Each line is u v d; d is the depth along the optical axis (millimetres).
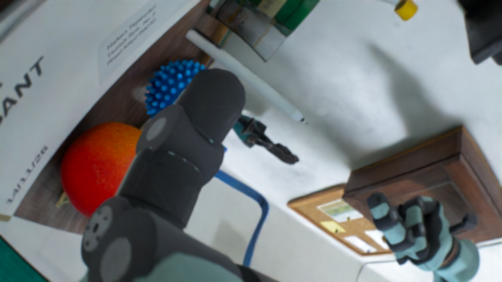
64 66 108
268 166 847
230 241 898
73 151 178
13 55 69
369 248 914
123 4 120
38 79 94
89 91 152
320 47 473
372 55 433
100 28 116
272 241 952
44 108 113
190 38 298
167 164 99
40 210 206
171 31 246
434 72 391
